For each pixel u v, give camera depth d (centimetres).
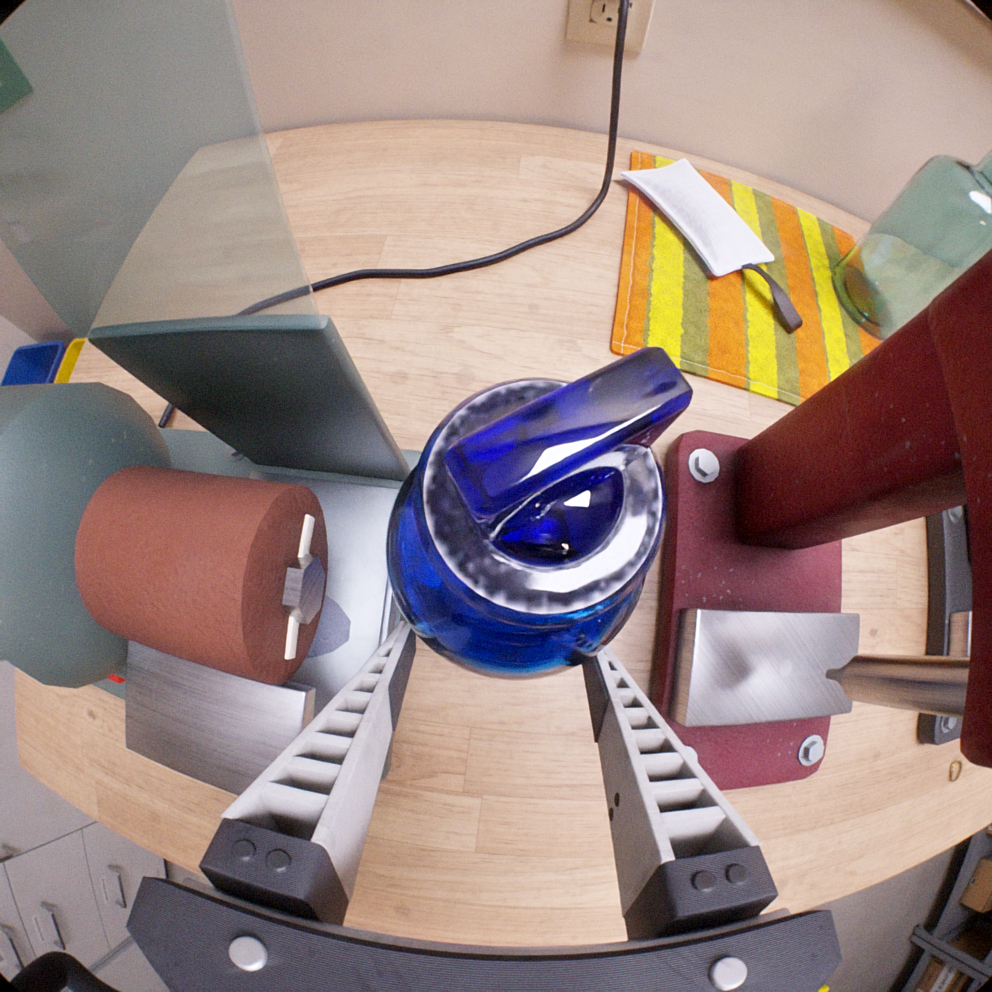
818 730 22.2
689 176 31.3
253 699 14.2
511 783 23.6
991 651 6.9
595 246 32.2
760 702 20.6
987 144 17.6
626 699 11.6
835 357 30.4
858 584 26.6
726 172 35.8
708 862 6.0
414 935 20.7
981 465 8.1
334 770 8.1
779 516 20.2
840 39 17.6
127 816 21.3
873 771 23.2
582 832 22.9
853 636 21.4
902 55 15.4
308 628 16.1
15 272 50.9
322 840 6.3
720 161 36.9
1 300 58.2
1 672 45.3
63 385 12.2
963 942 54.1
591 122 35.9
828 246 33.7
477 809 23.2
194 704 14.0
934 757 23.0
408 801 23.2
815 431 17.6
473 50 28.7
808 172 34.0
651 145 36.2
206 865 5.1
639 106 32.7
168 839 21.2
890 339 12.4
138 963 52.9
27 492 10.2
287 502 13.7
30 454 10.4
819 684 20.8
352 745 8.9
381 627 22.0
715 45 23.7
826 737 22.1
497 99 34.4
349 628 23.2
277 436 19.9
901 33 13.3
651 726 10.4
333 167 34.5
